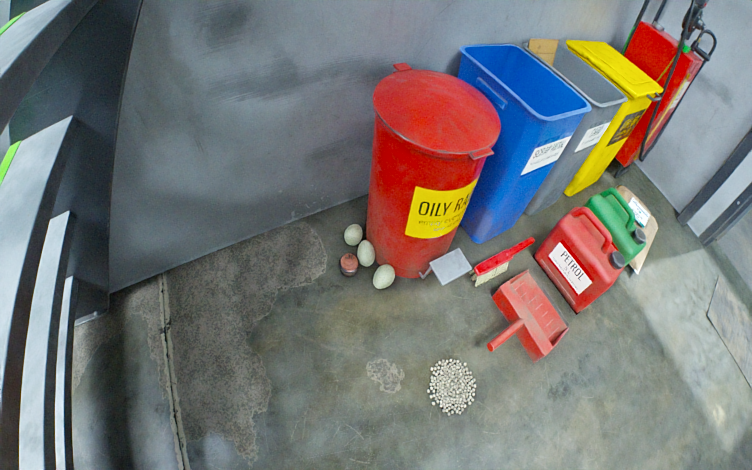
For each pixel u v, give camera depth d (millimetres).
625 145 1203
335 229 1024
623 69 888
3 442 147
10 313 210
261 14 541
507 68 922
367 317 859
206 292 854
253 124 710
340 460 643
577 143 836
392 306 883
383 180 719
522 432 691
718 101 915
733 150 900
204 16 487
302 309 856
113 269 756
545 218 1131
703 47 906
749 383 702
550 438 679
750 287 998
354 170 1005
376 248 918
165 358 726
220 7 491
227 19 514
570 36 1017
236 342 781
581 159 962
